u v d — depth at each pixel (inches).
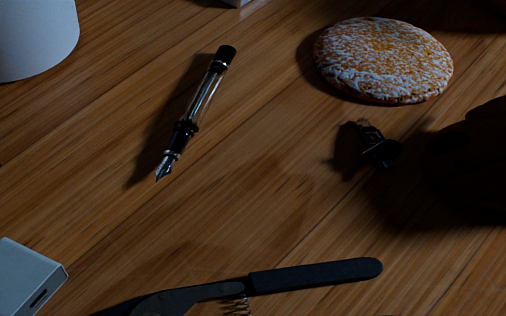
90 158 15.02
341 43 17.18
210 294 13.02
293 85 16.87
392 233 14.54
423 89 16.62
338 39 17.28
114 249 13.72
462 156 14.60
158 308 12.73
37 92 16.03
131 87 16.37
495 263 14.30
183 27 17.79
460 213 15.01
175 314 12.69
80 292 13.08
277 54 17.48
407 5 19.19
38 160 14.86
